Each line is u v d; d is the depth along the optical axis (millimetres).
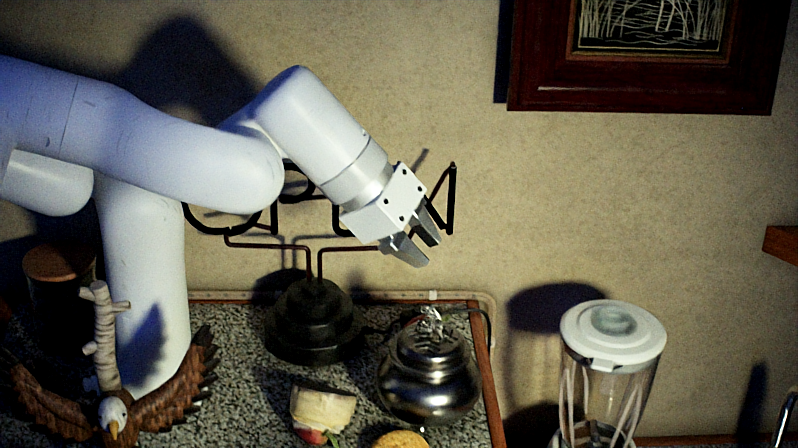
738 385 1693
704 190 1517
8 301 1537
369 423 1330
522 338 1629
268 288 1569
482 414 1350
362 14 1374
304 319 1421
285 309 1440
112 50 1383
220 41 1384
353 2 1366
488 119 1452
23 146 1004
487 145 1471
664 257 1569
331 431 1281
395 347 1307
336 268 1557
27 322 1499
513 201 1514
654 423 1723
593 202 1520
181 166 983
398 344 1293
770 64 1354
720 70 1369
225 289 1568
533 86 1358
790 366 1679
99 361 1124
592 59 1359
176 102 1423
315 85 1054
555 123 1458
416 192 1115
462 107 1442
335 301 1430
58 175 1151
